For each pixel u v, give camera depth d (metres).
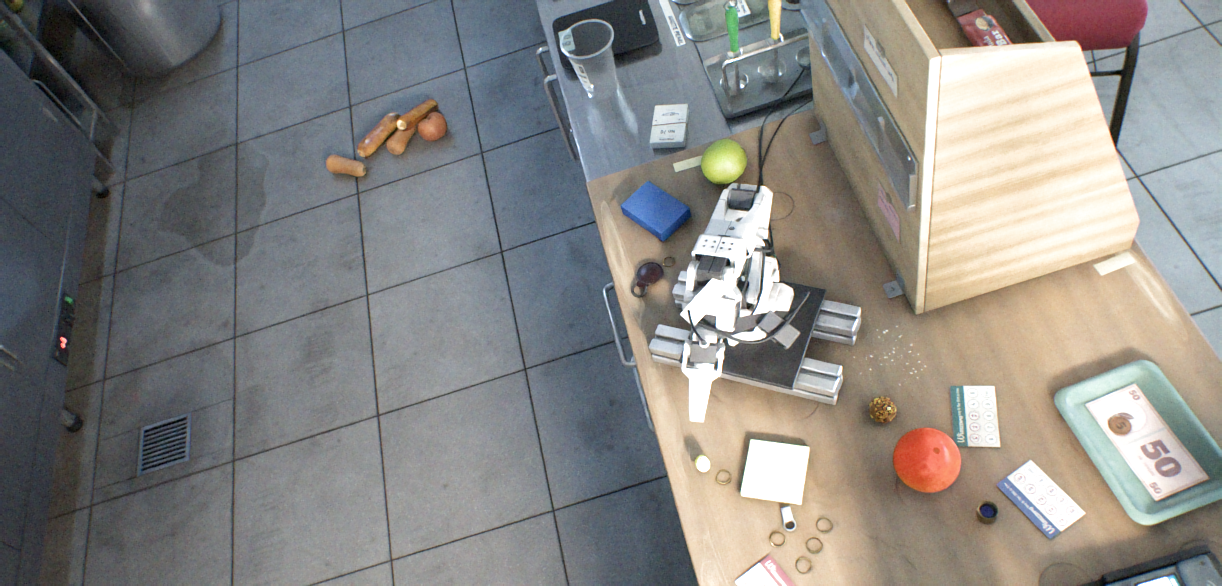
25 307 2.602
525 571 2.218
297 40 3.505
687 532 1.242
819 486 1.237
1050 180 1.160
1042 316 1.298
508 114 3.054
